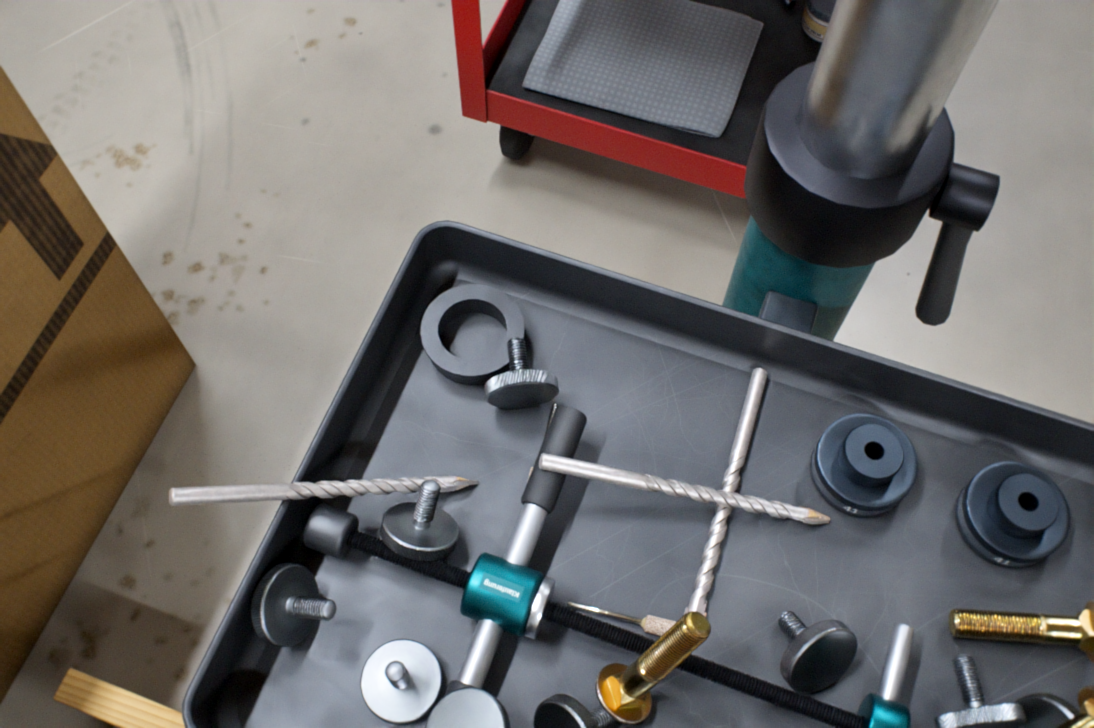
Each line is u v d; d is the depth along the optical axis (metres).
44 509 1.045
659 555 0.419
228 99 1.435
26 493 1.006
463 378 0.445
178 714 0.957
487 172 1.386
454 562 0.417
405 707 0.387
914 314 1.298
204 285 1.305
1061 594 0.414
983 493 0.417
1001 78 1.466
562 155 1.399
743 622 0.408
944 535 0.424
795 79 0.423
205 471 1.198
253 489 0.384
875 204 0.397
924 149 0.408
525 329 0.464
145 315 1.109
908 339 1.282
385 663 0.394
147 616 1.124
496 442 0.440
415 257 0.448
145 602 1.131
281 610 0.388
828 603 0.412
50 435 1.013
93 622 1.121
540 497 0.406
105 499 1.152
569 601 0.409
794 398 0.451
